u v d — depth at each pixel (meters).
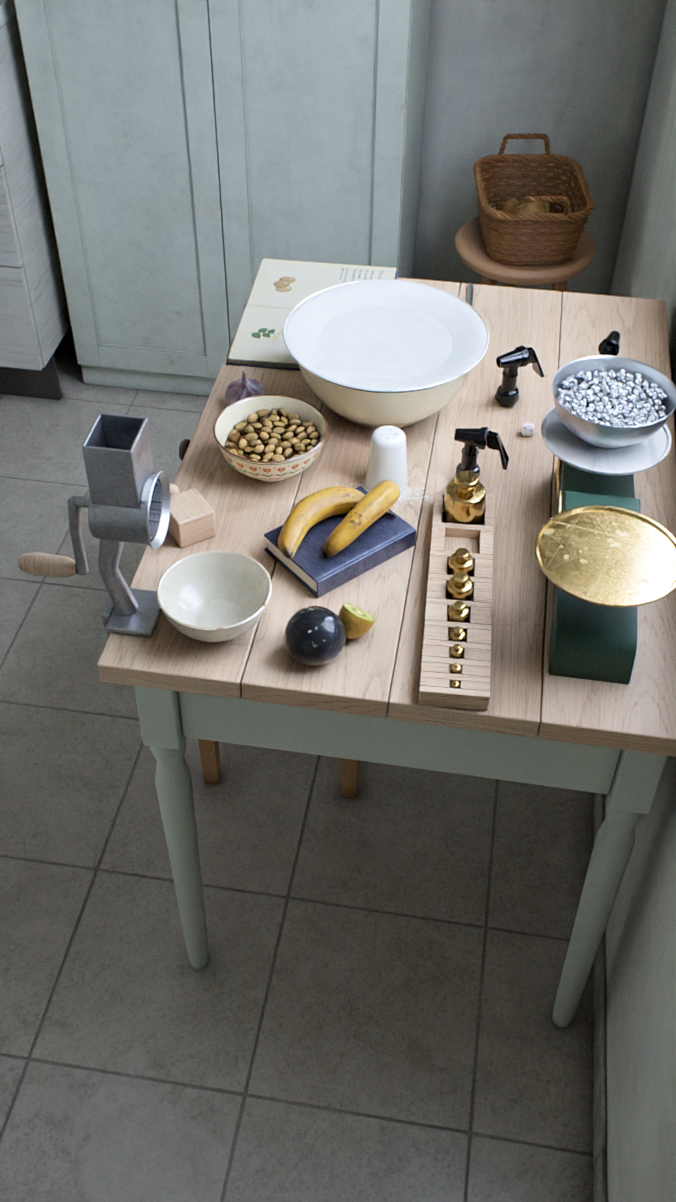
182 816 1.574
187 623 1.352
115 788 2.122
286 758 2.174
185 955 1.889
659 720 1.273
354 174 2.518
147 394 3.006
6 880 1.986
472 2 2.671
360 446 1.619
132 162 2.582
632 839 1.462
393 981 1.860
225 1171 1.656
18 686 2.295
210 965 1.877
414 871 2.003
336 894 1.970
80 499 1.267
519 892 1.976
